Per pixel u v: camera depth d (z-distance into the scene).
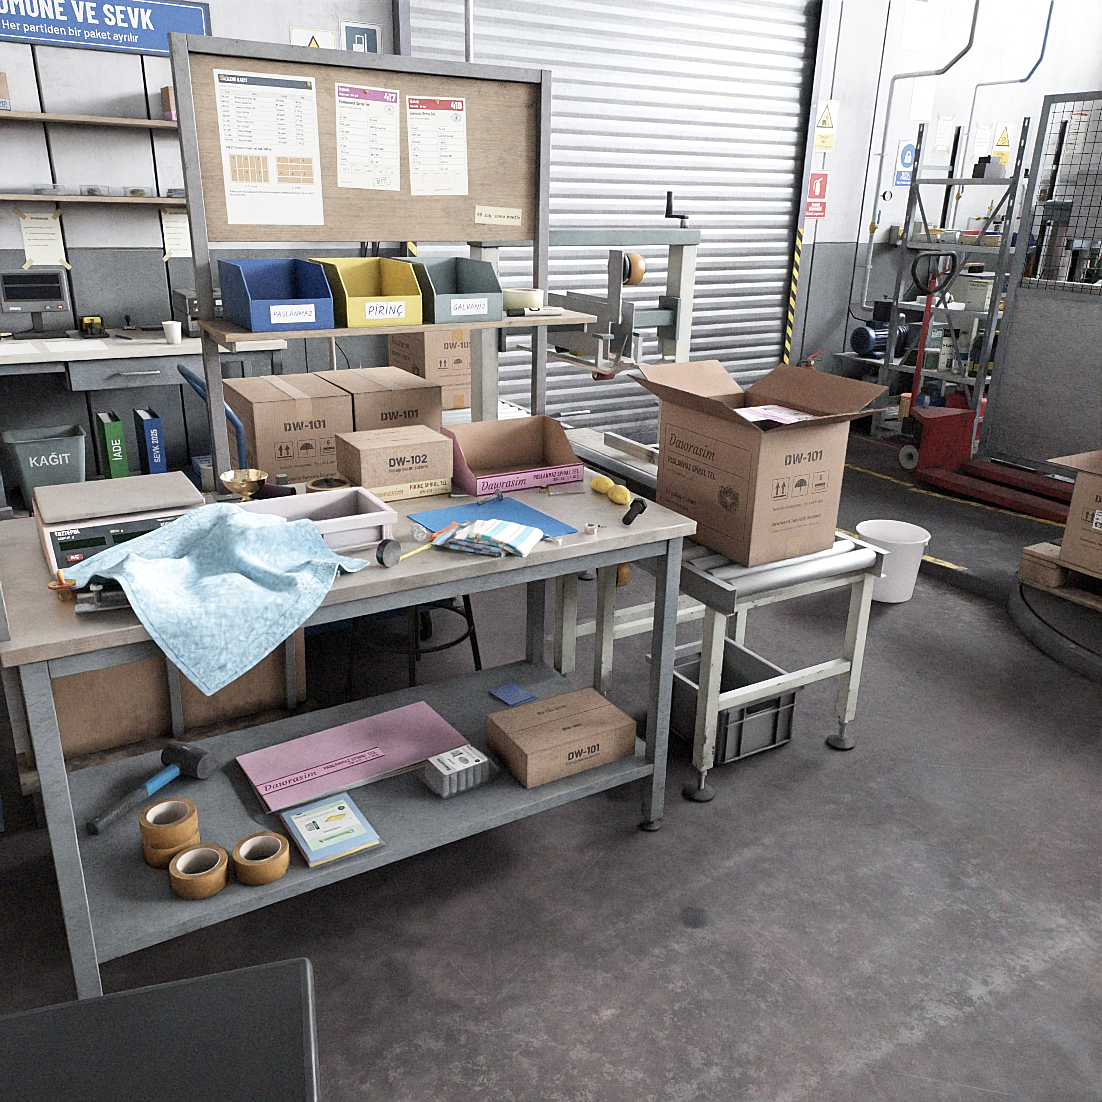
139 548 1.778
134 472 4.593
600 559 2.083
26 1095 0.849
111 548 1.761
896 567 3.780
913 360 6.140
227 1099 0.847
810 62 5.903
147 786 2.169
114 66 4.117
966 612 3.773
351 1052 1.805
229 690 2.626
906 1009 1.932
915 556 3.777
